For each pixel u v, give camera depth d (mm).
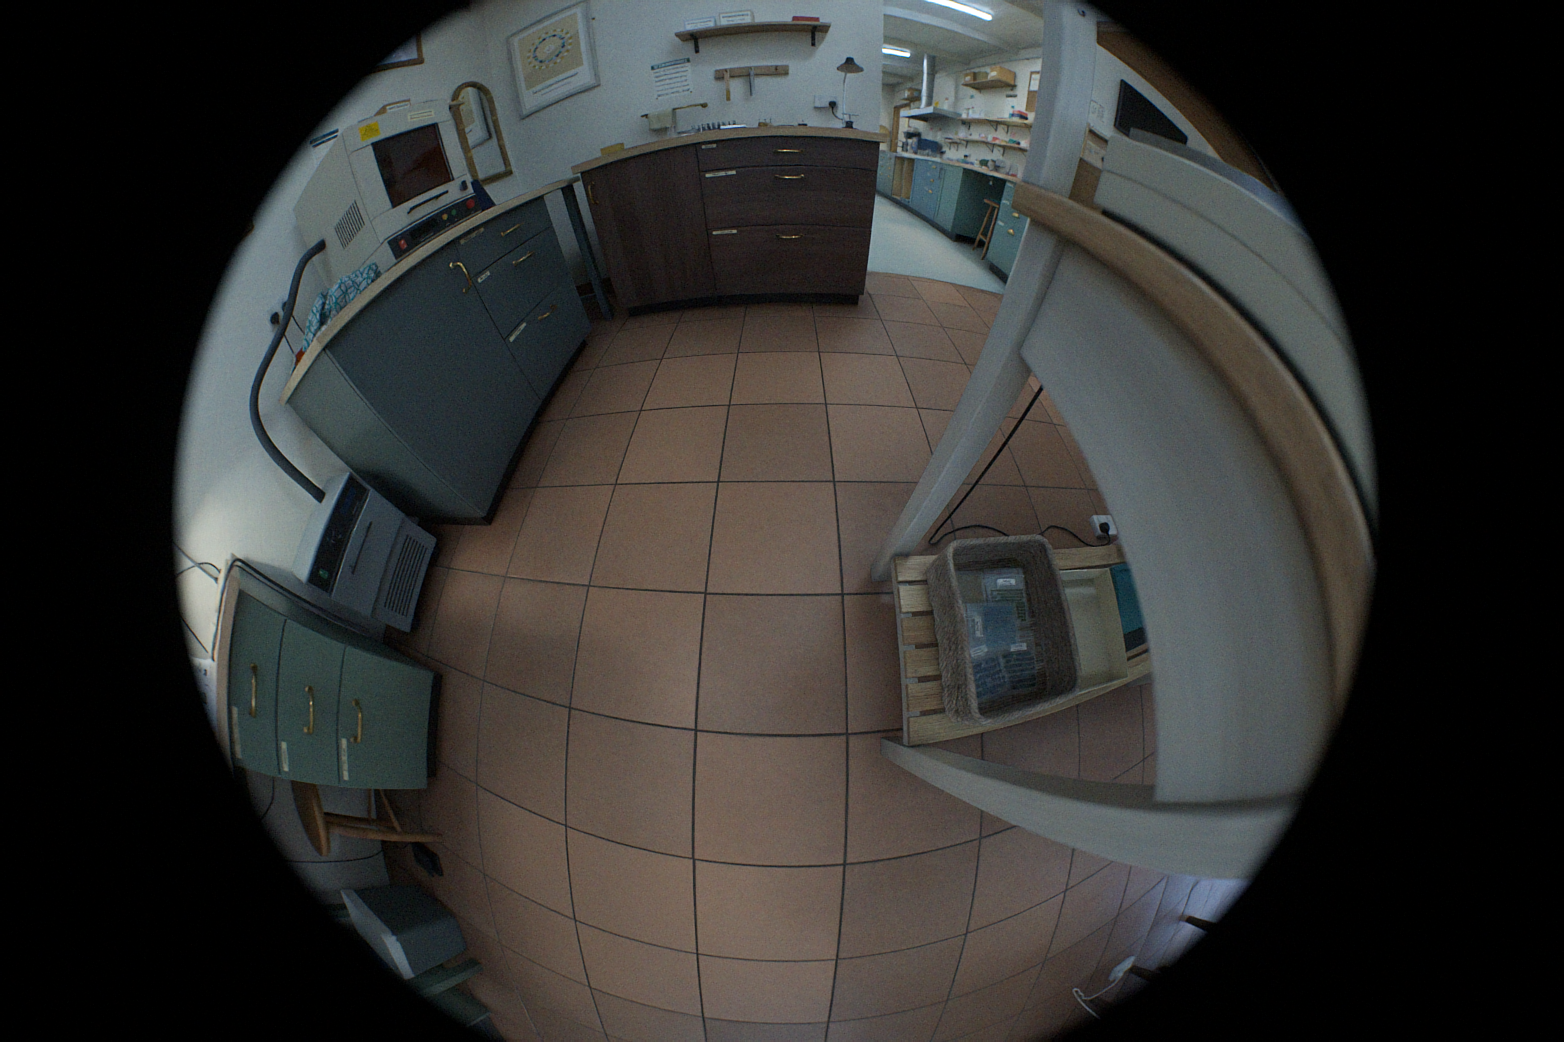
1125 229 73
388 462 562
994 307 1619
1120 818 73
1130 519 138
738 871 464
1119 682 452
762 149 809
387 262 325
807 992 232
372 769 250
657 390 1194
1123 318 117
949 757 353
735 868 469
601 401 1187
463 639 719
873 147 768
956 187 1993
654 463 1012
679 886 434
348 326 252
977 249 2416
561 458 1048
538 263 878
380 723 340
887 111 3352
